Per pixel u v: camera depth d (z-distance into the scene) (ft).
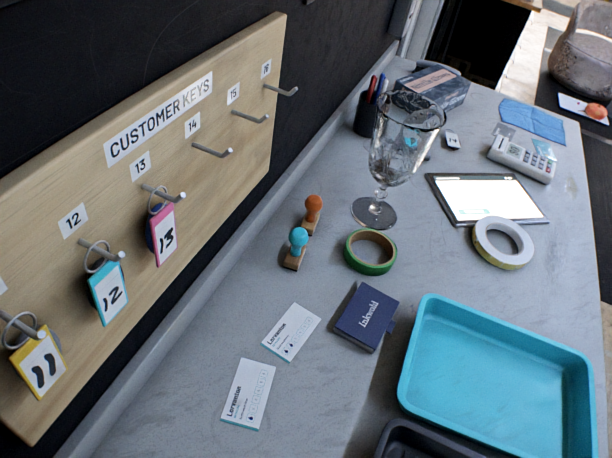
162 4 1.019
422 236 2.615
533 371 2.045
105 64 0.931
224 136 1.530
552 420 1.872
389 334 2.093
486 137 3.594
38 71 0.776
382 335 2.023
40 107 0.815
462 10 7.258
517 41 7.193
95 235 1.064
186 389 1.755
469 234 2.694
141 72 1.056
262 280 2.207
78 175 0.923
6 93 0.731
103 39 0.894
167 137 1.194
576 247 2.771
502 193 3.014
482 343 2.121
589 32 17.860
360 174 2.953
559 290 2.470
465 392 1.919
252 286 2.172
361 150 3.158
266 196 2.412
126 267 1.262
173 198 1.153
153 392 1.723
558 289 2.475
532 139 3.705
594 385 2.042
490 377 1.990
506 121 3.854
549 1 20.657
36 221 0.857
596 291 2.511
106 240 1.116
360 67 3.403
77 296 1.088
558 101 11.640
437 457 1.677
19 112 0.773
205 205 1.615
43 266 0.927
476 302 2.312
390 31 3.815
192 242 1.638
